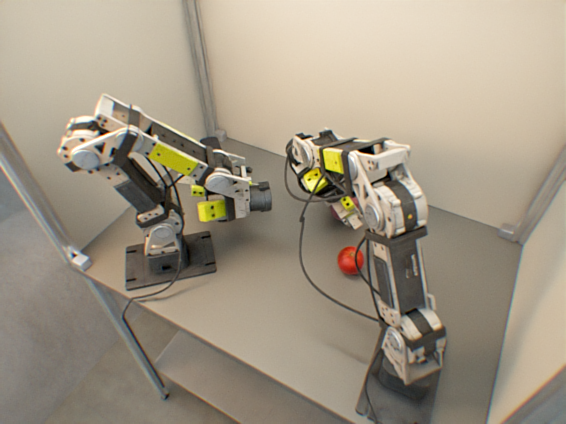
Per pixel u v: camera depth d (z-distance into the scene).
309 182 0.854
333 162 0.715
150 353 1.797
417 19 0.833
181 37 1.097
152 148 0.737
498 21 0.766
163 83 1.097
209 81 1.218
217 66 1.178
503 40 0.782
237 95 1.212
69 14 0.807
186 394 1.674
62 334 1.664
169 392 1.681
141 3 0.948
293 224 1.086
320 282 0.960
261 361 0.834
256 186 0.898
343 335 0.868
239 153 1.296
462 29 0.804
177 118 1.195
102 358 1.786
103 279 0.979
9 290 1.568
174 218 0.872
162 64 1.070
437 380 0.790
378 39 0.898
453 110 0.918
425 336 0.665
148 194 0.819
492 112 0.878
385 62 0.924
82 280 1.733
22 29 0.741
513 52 0.786
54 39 0.798
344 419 0.764
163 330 1.870
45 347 1.609
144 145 0.730
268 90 1.142
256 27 1.031
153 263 0.943
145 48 1.003
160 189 0.881
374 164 0.600
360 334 0.869
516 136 0.886
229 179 0.810
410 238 0.631
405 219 0.610
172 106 1.159
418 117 0.970
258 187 0.894
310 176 0.865
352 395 0.784
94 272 0.994
